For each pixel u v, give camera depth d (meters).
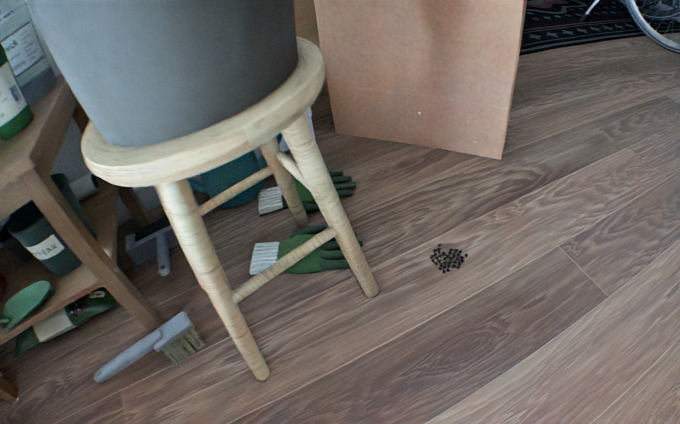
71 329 0.591
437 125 0.890
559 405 0.542
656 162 0.936
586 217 0.794
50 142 0.388
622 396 0.546
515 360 0.591
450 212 0.798
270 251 0.703
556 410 0.537
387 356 0.596
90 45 0.199
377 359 0.592
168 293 0.659
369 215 0.791
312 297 0.664
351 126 0.955
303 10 0.899
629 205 0.823
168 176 0.286
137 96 0.246
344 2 0.709
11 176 0.298
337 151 0.933
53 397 0.495
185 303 0.646
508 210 0.803
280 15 0.300
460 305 0.656
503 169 0.891
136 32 0.207
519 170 0.890
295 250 0.500
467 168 0.890
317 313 0.643
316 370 0.577
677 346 0.597
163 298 0.651
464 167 0.893
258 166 0.811
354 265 0.591
